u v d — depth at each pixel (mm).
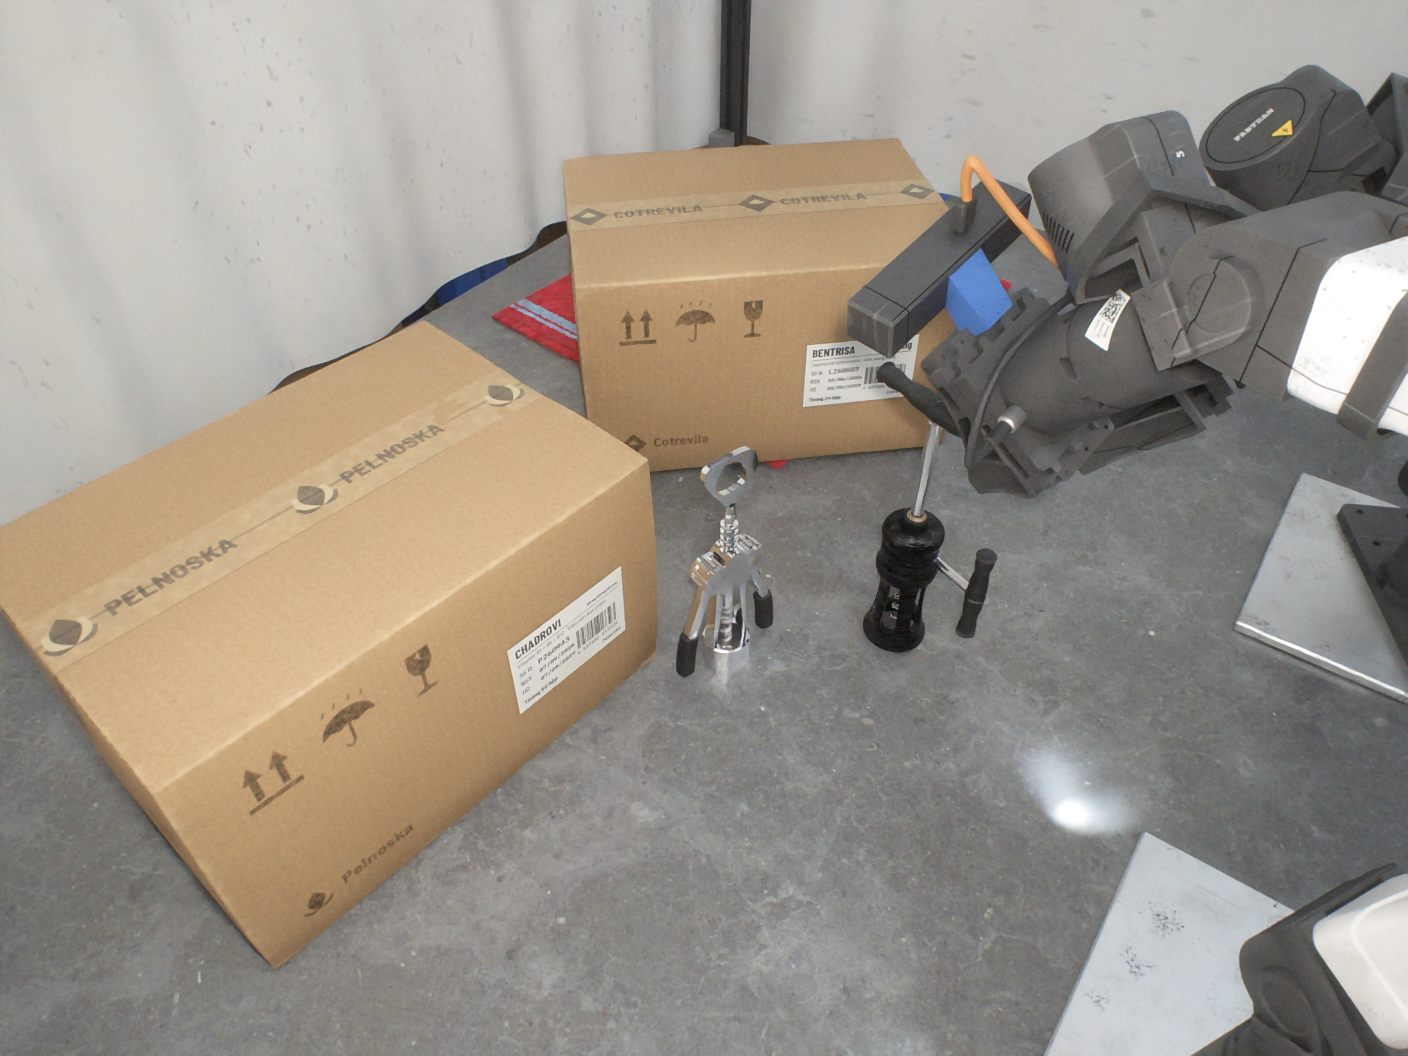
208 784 489
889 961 609
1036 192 475
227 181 909
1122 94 1157
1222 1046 556
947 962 609
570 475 630
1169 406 617
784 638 793
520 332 1107
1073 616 811
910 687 759
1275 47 1047
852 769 707
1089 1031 571
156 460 638
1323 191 524
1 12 710
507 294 1168
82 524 596
